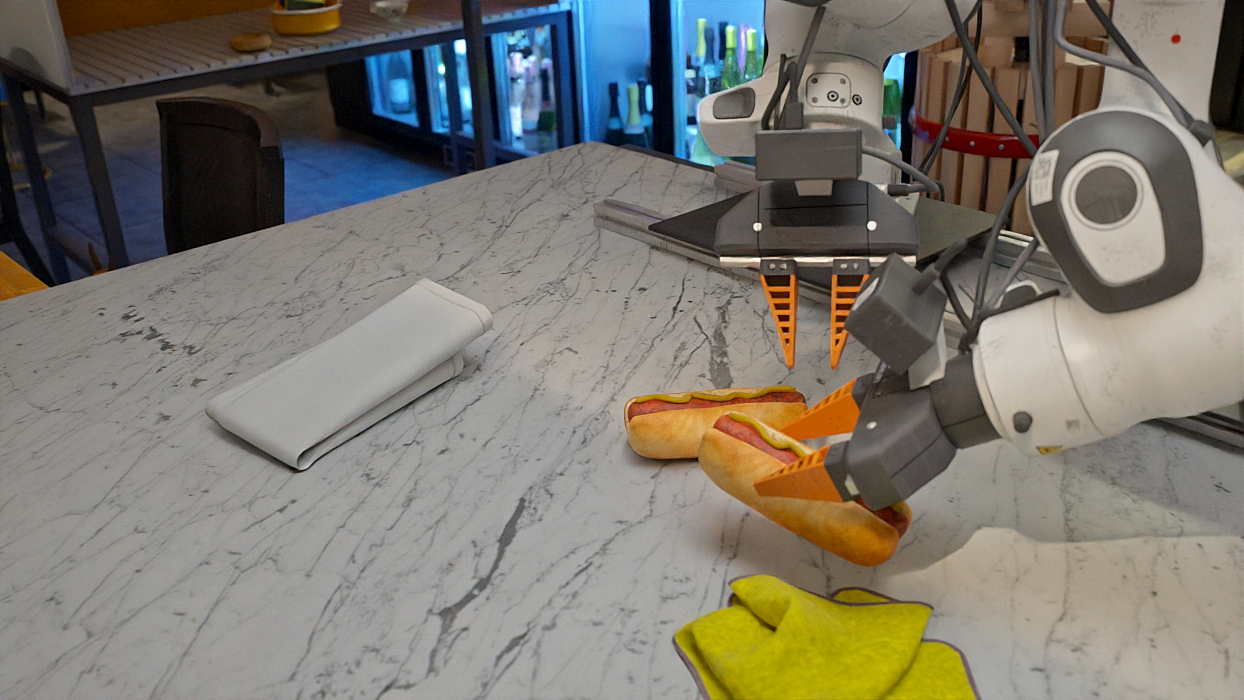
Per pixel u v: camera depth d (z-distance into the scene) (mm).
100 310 1293
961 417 707
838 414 806
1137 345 640
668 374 1096
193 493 938
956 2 772
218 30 3322
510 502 908
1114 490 889
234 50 2999
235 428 995
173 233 2080
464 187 1651
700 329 1185
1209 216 622
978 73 780
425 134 4560
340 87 5075
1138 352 640
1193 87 717
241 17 3507
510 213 1540
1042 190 651
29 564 858
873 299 687
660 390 1067
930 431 705
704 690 706
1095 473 912
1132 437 959
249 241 1481
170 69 2837
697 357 1126
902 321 687
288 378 1024
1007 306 714
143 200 4323
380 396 1004
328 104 5597
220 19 3501
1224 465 915
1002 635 744
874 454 693
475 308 1075
